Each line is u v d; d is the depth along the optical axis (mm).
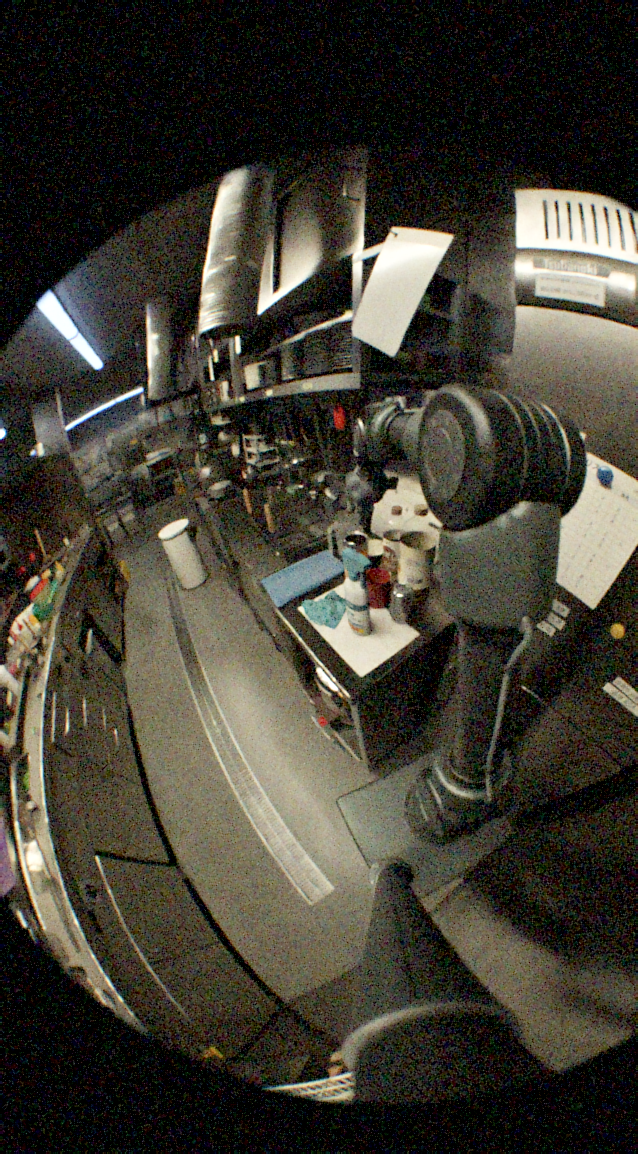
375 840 482
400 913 124
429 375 664
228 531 1261
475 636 221
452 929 551
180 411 4080
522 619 189
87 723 785
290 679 1667
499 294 360
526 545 166
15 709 365
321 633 808
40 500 1005
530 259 137
